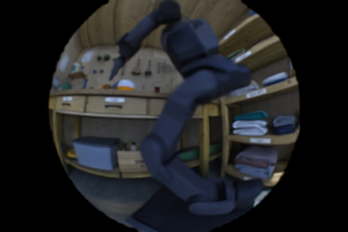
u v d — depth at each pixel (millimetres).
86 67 753
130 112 513
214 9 526
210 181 290
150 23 235
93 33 548
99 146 451
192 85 261
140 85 1080
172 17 212
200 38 257
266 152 372
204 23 270
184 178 261
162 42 329
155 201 272
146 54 1201
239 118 619
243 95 527
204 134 712
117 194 349
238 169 500
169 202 272
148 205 233
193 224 107
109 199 247
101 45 873
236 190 182
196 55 290
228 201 139
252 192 117
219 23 755
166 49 356
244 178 381
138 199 370
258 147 519
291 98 211
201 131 750
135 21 708
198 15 689
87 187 209
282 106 340
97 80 830
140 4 443
